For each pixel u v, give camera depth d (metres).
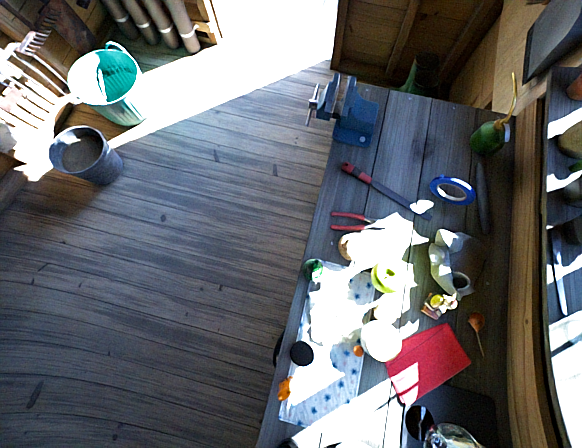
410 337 0.810
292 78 2.155
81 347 1.615
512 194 0.937
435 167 0.965
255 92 2.117
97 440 1.502
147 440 1.495
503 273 0.865
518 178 0.926
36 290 1.703
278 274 1.734
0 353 1.619
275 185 1.904
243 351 1.613
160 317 1.667
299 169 1.940
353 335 0.805
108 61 1.907
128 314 1.665
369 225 0.892
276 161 1.956
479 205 0.911
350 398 0.766
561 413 0.583
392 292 0.781
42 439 1.515
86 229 1.809
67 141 1.769
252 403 1.540
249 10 2.351
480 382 0.780
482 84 1.569
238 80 2.146
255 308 1.678
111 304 1.680
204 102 2.087
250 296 1.697
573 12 0.845
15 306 1.681
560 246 0.670
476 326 0.795
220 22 2.312
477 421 0.752
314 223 0.905
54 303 1.682
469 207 0.924
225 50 2.225
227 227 1.818
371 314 0.828
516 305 0.804
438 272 0.816
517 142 0.977
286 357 0.794
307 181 1.914
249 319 1.660
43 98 1.952
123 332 1.646
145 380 1.568
